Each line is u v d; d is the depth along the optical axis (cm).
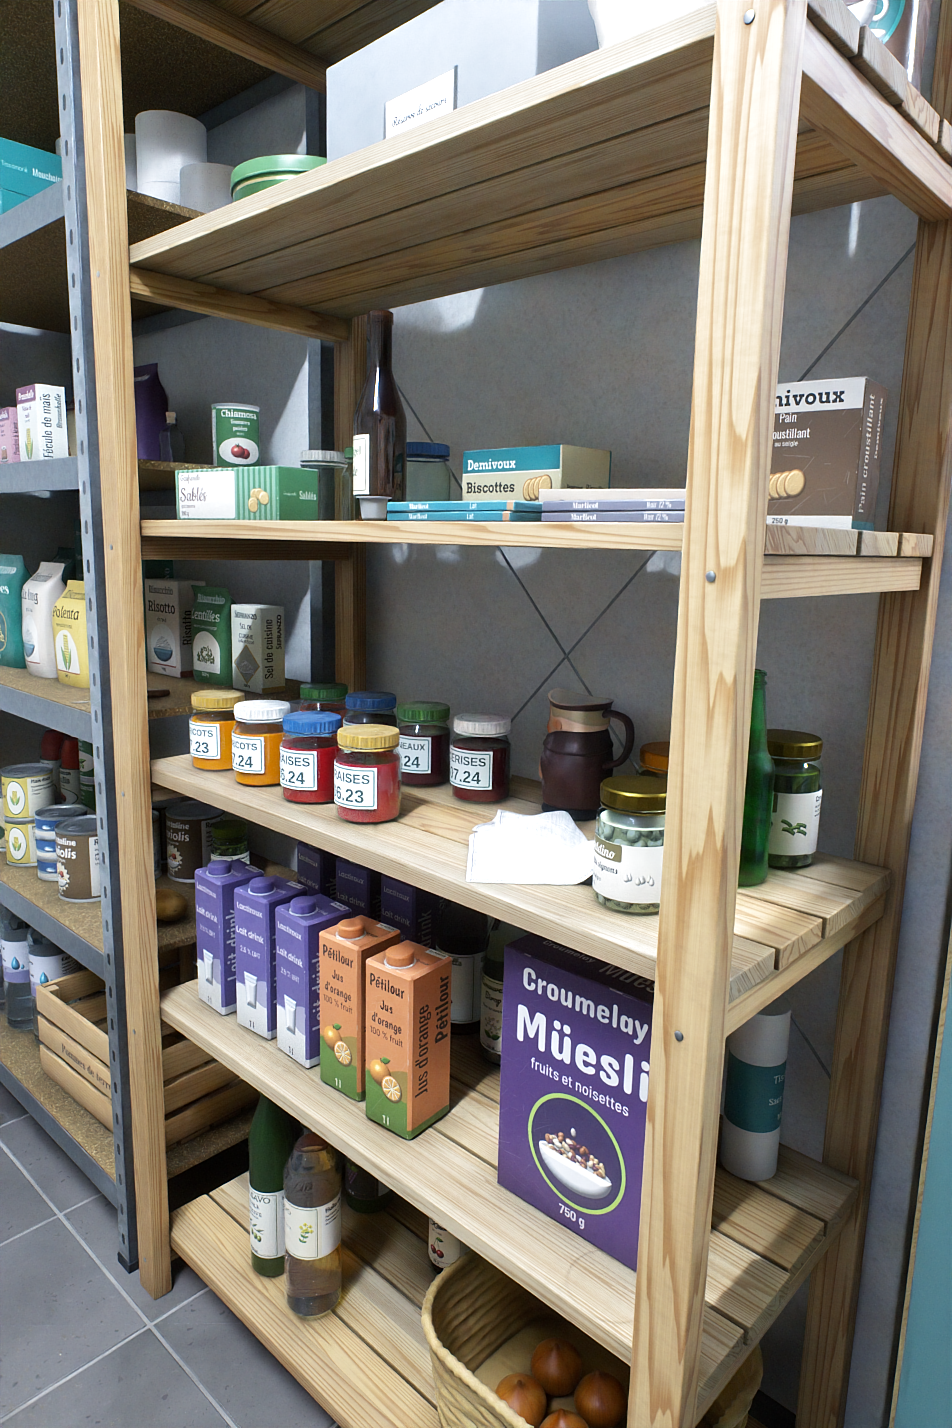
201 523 104.4
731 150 54.1
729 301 55.2
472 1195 90.8
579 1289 79.7
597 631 116.0
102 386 110.5
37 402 143.0
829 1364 99.5
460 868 85.5
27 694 137.9
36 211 117.4
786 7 51.1
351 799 96.9
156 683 149.8
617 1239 82.6
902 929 94.0
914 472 83.3
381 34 118.2
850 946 92.5
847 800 96.5
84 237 111.2
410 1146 97.9
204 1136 147.8
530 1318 117.8
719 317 55.8
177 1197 152.1
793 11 51.7
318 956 109.9
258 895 115.9
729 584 57.3
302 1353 113.4
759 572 58.3
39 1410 114.7
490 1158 96.3
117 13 103.4
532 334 117.6
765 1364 111.4
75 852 146.1
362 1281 124.7
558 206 86.6
